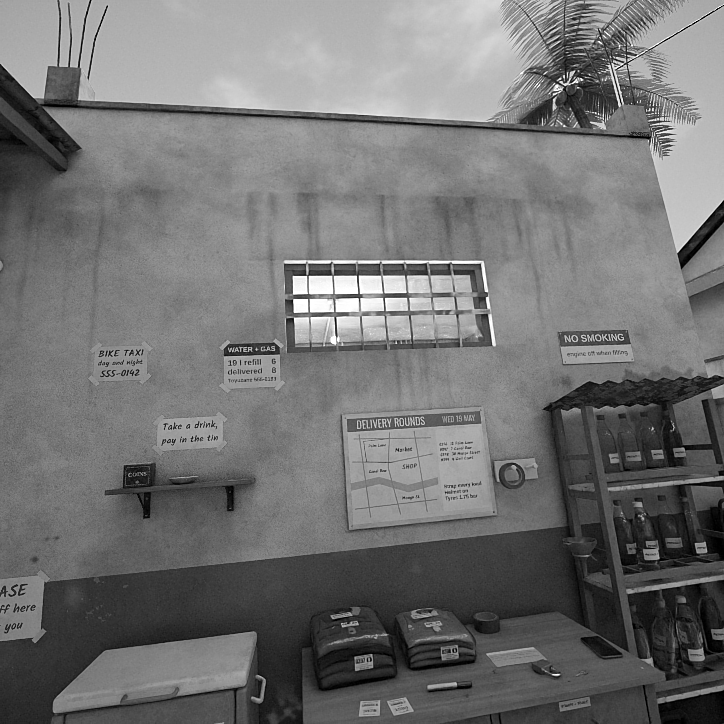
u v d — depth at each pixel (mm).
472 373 2008
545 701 1194
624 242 2314
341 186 2131
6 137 1820
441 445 1895
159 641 1580
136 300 1852
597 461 1713
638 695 1264
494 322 2086
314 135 2175
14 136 1838
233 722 1217
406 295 2052
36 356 1740
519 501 1903
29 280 1803
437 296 2075
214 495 1722
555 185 2331
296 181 2099
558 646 1483
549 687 1236
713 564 1692
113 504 1660
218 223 1989
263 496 1749
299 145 2148
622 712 1246
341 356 1932
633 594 1885
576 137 2432
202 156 2054
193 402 1792
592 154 2421
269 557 1701
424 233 2140
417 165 2226
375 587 1734
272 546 1711
